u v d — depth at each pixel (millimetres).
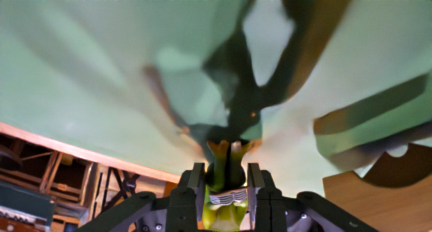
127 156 180
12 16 84
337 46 99
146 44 100
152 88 121
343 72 111
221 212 166
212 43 100
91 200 1676
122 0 83
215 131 152
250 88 121
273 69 111
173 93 124
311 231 120
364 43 97
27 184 1609
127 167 201
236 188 156
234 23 92
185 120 143
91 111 136
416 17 84
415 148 160
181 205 117
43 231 1054
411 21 86
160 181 2570
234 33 96
